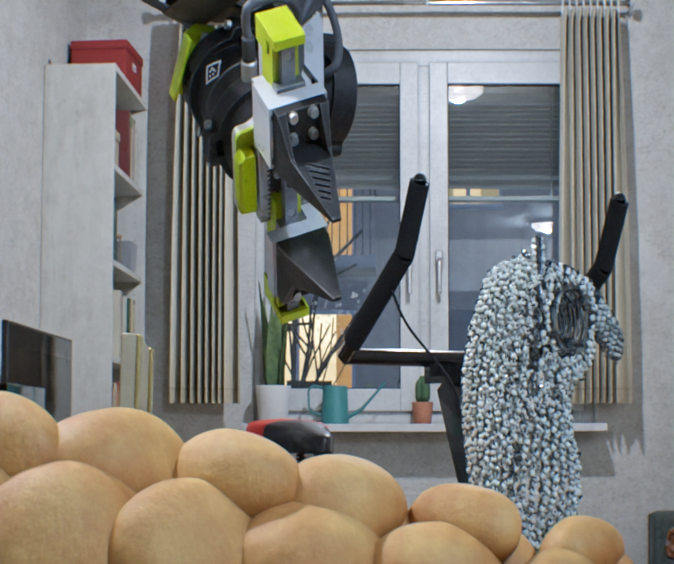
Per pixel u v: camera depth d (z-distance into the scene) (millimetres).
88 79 5973
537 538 901
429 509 586
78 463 564
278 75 996
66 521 544
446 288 6661
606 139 6513
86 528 546
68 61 6429
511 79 6712
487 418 866
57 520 543
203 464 576
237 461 570
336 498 571
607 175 6493
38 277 5898
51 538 540
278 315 1089
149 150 6756
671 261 6627
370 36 6750
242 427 6654
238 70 1073
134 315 6568
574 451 876
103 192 5940
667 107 6675
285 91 993
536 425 907
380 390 6642
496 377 864
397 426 6448
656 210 6645
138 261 6685
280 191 1055
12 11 5472
